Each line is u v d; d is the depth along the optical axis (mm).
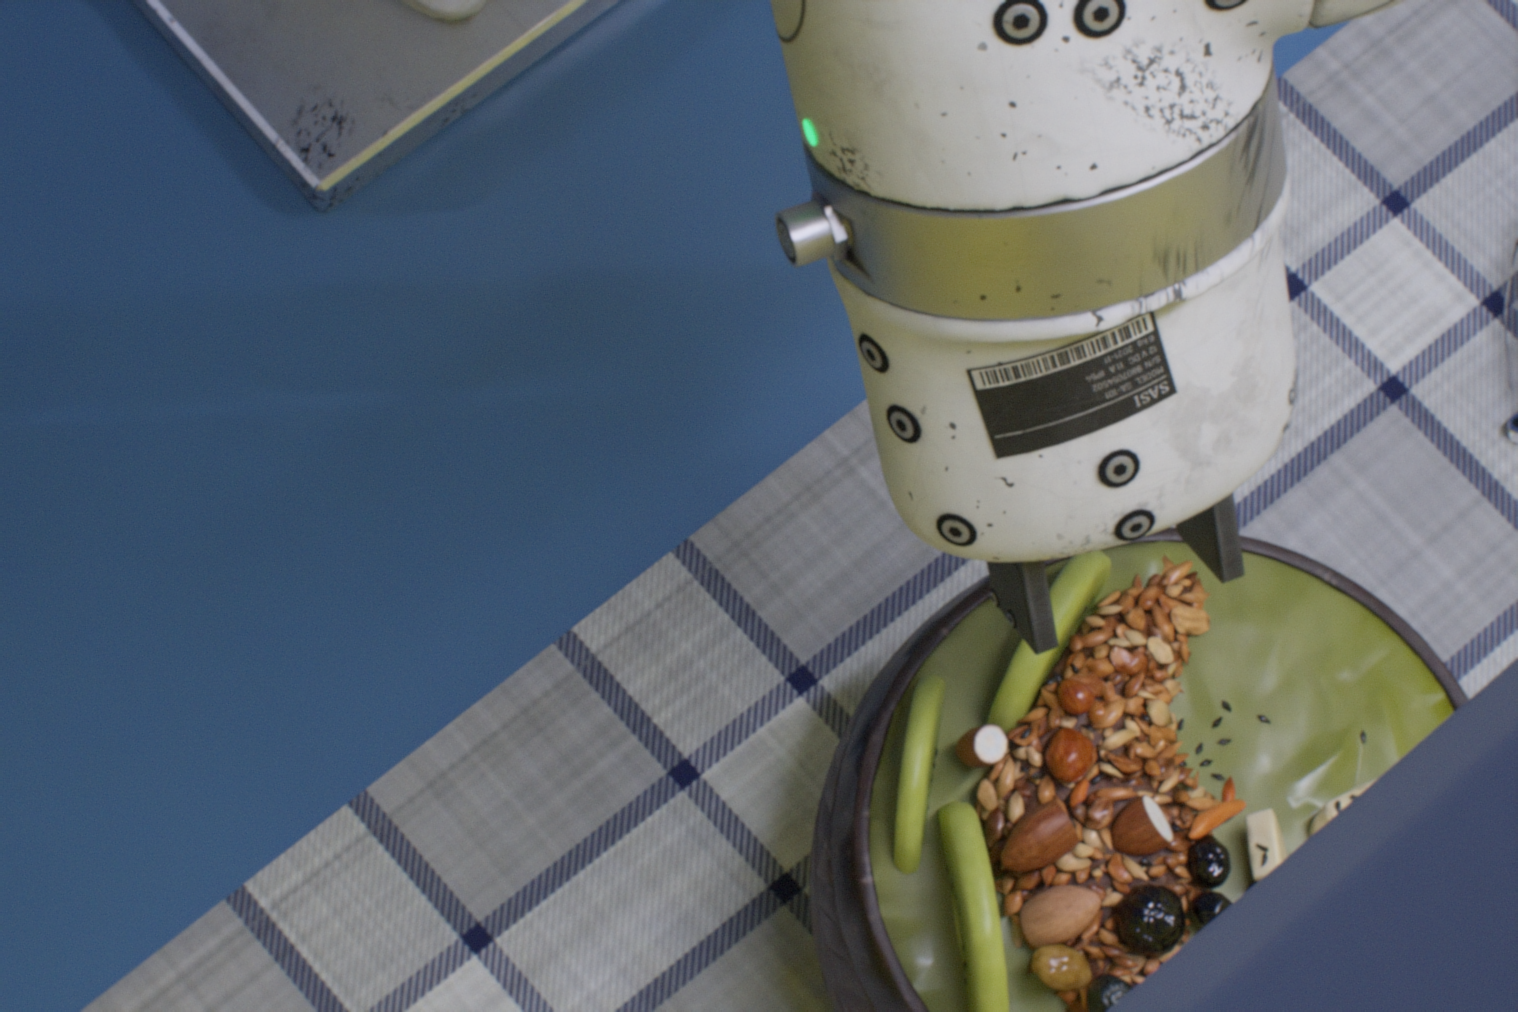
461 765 803
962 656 740
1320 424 838
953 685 737
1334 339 846
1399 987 91
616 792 801
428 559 821
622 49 870
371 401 835
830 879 733
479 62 852
